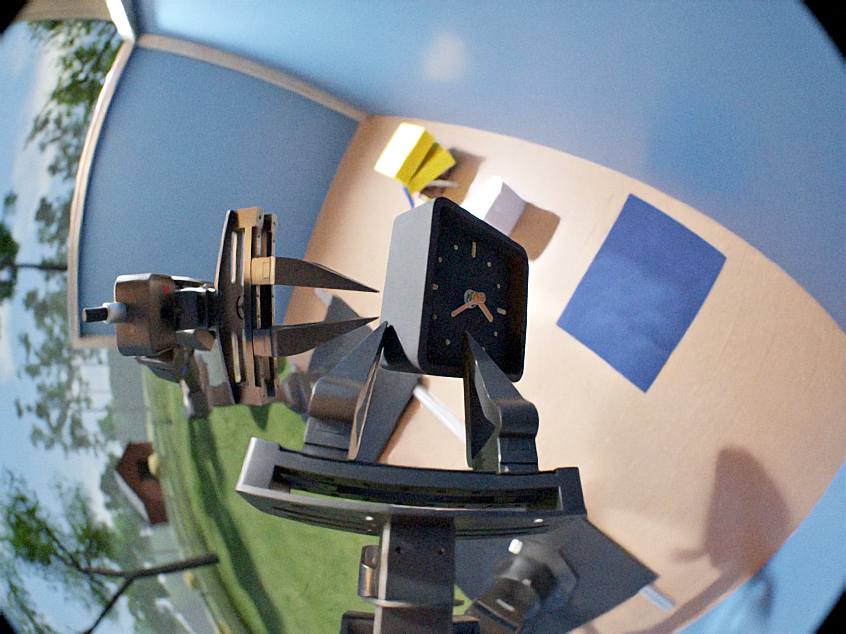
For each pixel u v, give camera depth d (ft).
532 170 1.796
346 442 0.403
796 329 0.746
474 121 1.896
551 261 1.736
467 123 2.005
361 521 0.365
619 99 0.792
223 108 2.010
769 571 0.477
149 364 0.813
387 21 0.920
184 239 2.438
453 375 0.612
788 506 0.591
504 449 0.426
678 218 1.230
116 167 1.599
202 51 1.492
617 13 0.395
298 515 0.387
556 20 0.561
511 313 0.823
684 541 1.043
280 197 2.917
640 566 1.130
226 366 0.686
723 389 1.058
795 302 0.750
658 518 1.194
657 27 0.352
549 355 1.736
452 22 0.802
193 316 0.635
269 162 2.625
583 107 1.008
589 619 1.231
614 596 1.177
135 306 0.417
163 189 2.044
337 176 3.164
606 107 0.900
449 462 2.155
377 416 2.516
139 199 1.918
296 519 0.417
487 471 0.413
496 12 0.648
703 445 1.098
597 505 1.457
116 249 1.955
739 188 0.688
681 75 0.456
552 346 1.726
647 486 1.280
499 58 0.951
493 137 1.970
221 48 1.512
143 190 1.905
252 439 0.386
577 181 1.609
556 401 1.693
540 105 1.208
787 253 0.673
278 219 3.040
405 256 0.637
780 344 0.823
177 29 1.055
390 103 2.217
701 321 1.166
